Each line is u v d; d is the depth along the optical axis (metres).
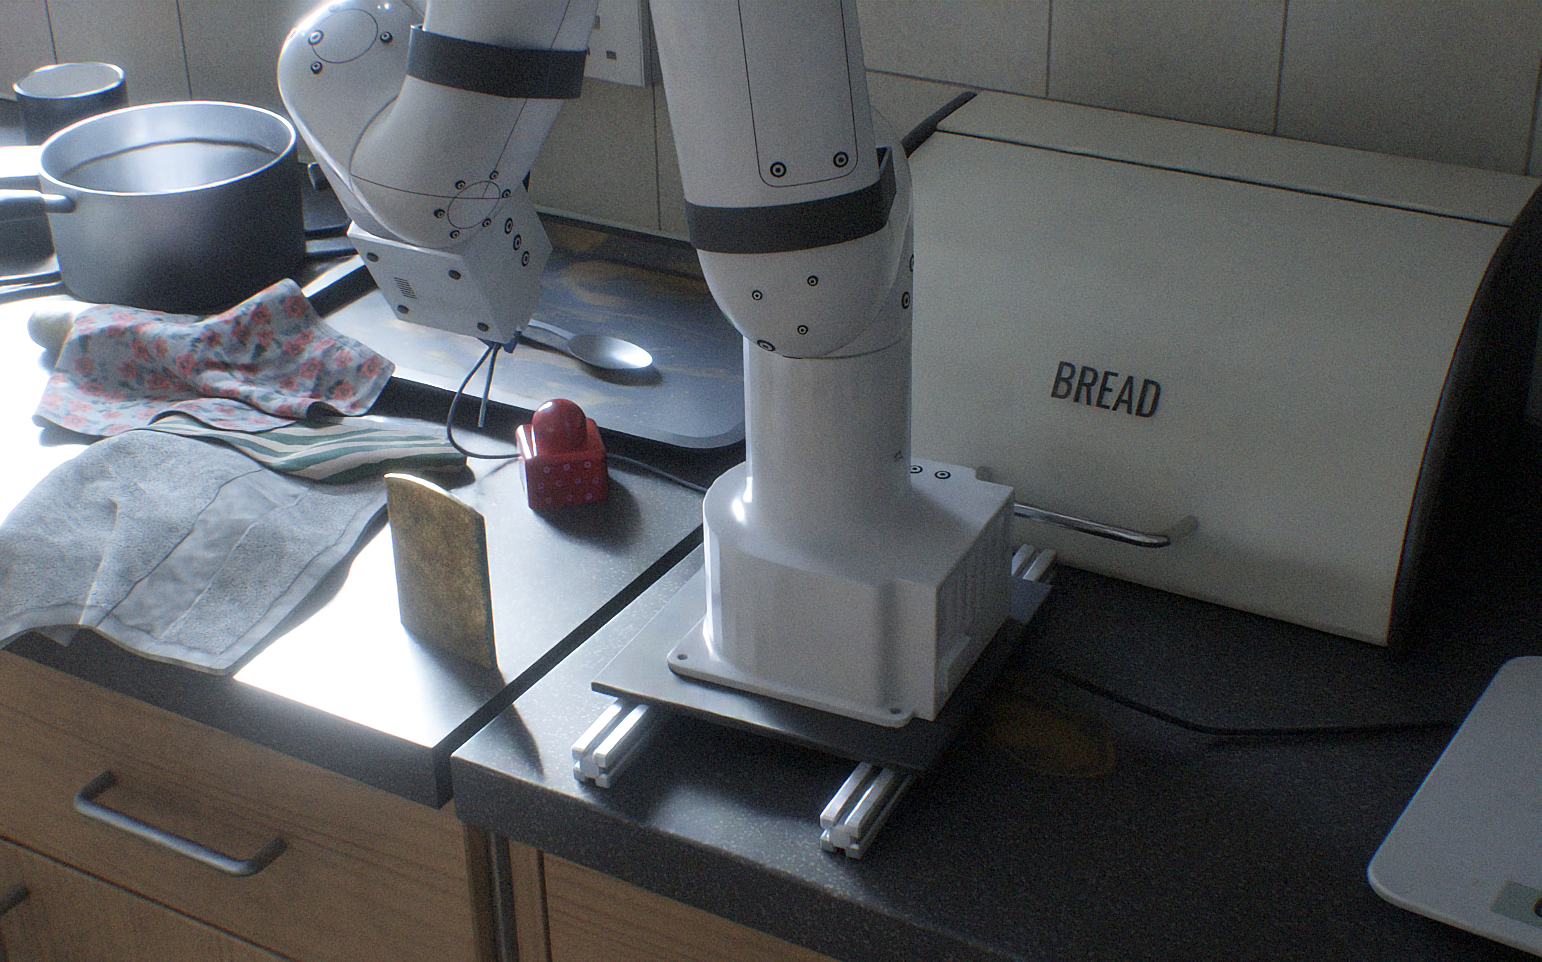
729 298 0.933
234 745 1.240
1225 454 1.188
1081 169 1.306
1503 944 0.974
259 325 1.478
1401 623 1.155
